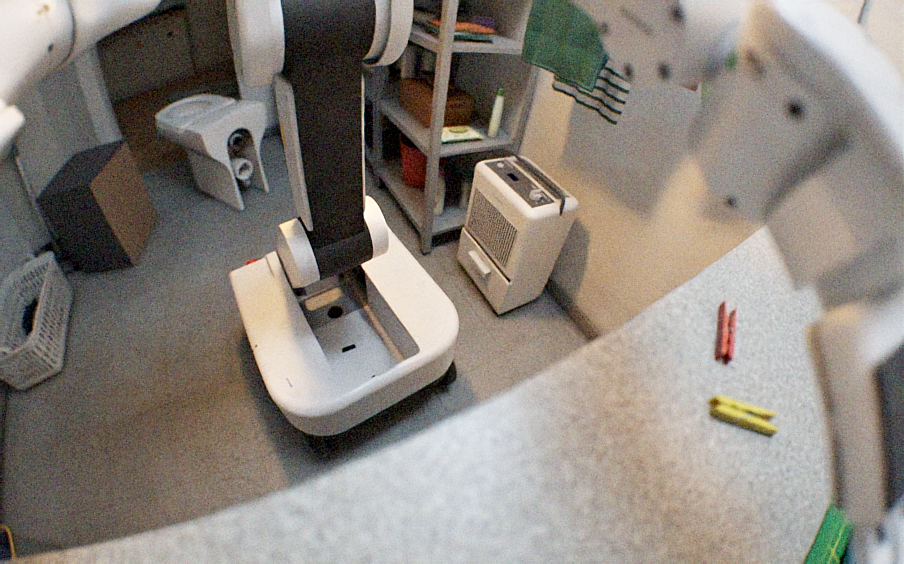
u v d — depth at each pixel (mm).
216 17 2859
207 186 1650
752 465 187
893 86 50
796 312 308
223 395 1012
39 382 800
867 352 68
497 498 170
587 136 1076
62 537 504
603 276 1220
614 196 1067
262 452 921
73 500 608
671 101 777
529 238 1072
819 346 93
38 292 981
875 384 63
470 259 1354
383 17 364
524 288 1307
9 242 894
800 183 104
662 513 167
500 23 1205
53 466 642
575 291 1378
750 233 707
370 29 367
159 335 1100
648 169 922
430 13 1112
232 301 1263
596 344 246
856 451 65
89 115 1275
